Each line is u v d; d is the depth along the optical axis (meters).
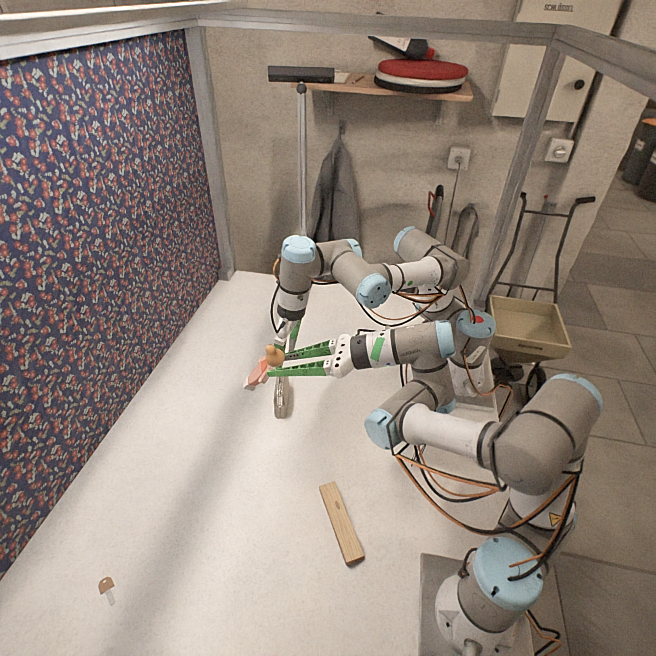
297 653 0.675
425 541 0.817
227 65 1.837
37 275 0.725
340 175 1.916
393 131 1.866
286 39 1.732
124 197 0.922
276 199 2.188
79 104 0.762
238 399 1.075
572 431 0.495
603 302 2.860
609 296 2.918
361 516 0.851
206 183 1.295
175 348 1.214
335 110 1.858
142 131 0.951
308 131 1.942
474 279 2.240
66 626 0.692
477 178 1.916
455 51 1.638
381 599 0.738
